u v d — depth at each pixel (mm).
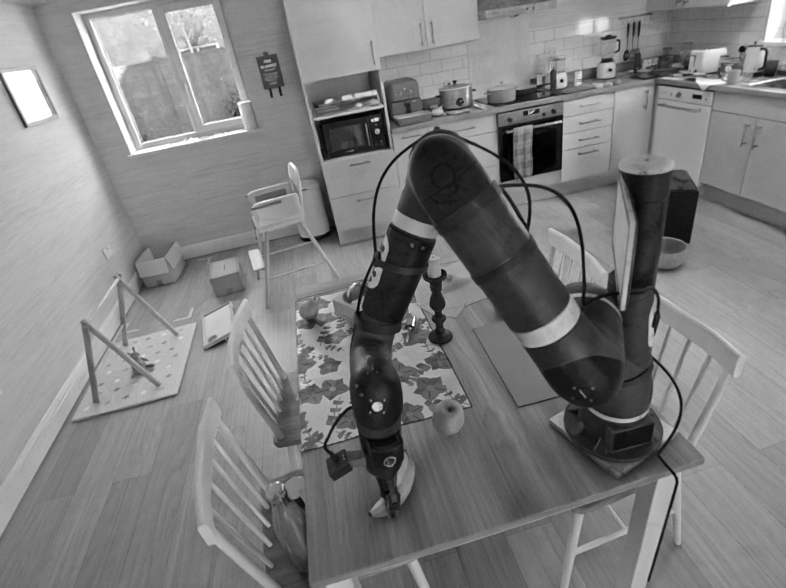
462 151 615
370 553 870
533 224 3802
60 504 2007
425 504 942
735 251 2973
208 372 2706
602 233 3478
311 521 947
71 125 3382
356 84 3882
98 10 3373
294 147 4057
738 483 1624
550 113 3782
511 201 666
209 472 1056
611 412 921
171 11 3497
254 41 3597
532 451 1014
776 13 3340
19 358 2302
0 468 2010
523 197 4202
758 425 1818
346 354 1424
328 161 3640
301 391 1300
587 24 4089
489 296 674
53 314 2664
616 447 944
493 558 1541
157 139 3954
